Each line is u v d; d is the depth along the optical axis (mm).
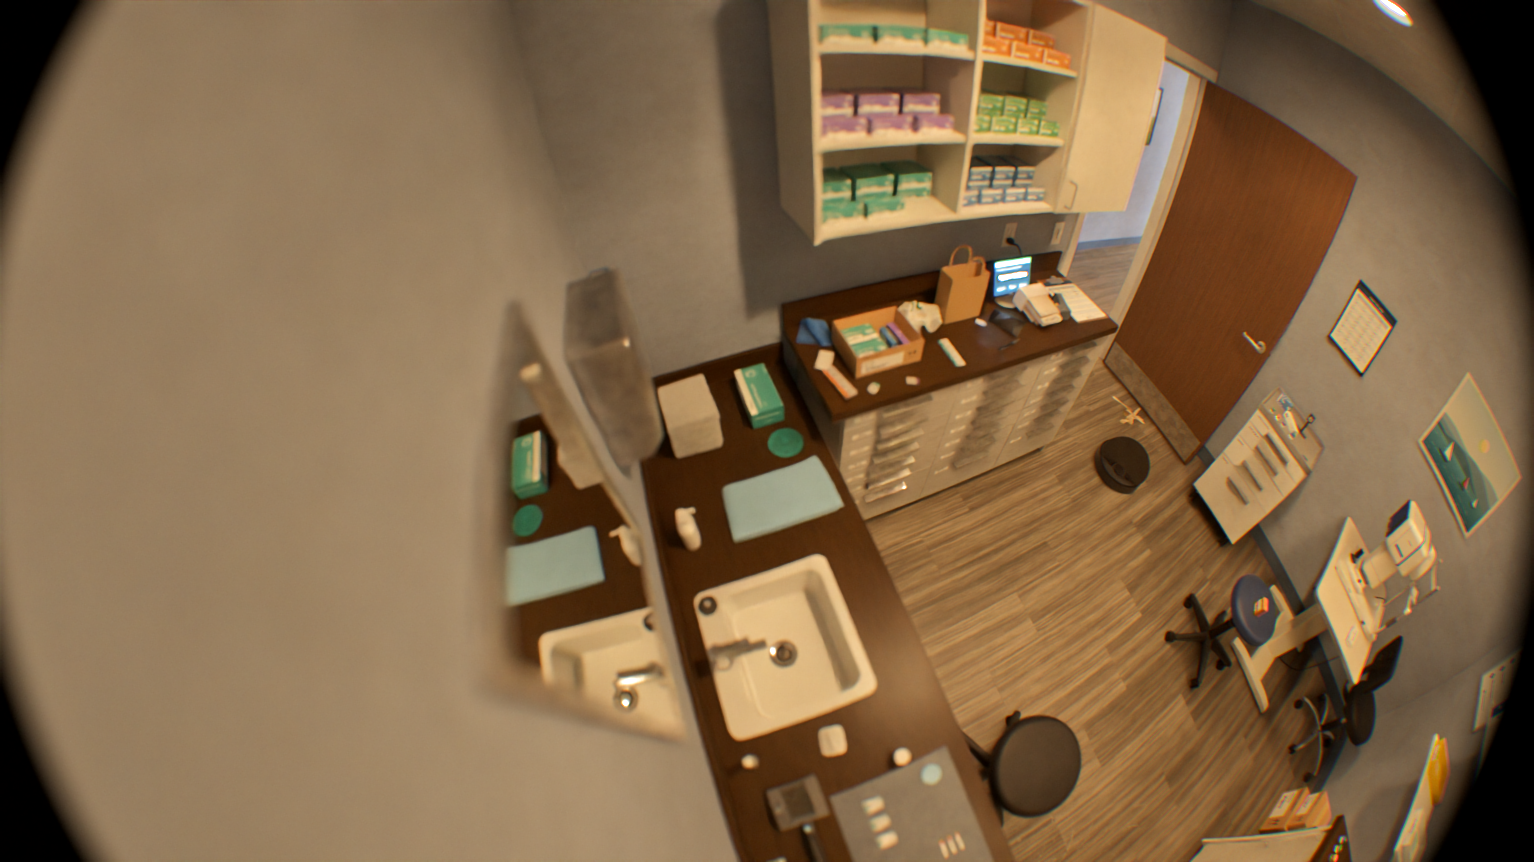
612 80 913
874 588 1218
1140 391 2430
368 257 233
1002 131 1076
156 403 62
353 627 157
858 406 1416
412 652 197
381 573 195
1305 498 1289
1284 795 686
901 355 1479
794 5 745
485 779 206
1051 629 1727
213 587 78
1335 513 1057
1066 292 1750
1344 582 767
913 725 968
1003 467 2312
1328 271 917
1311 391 1195
